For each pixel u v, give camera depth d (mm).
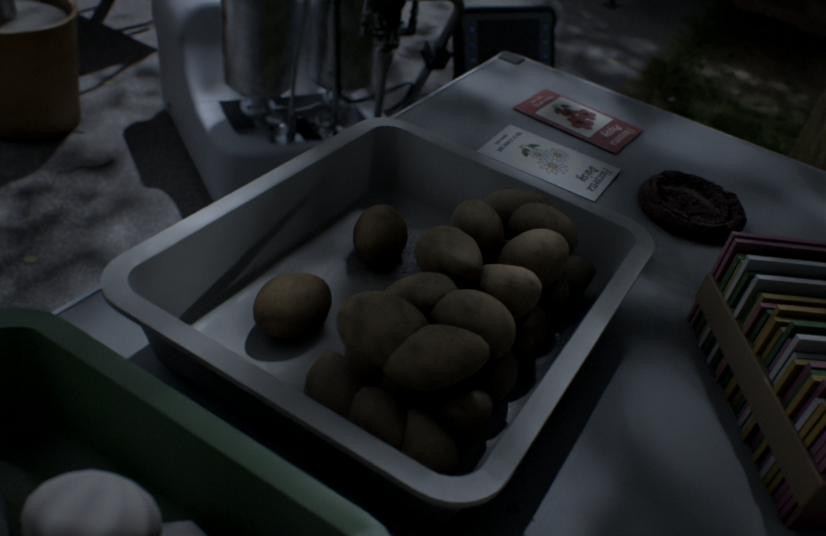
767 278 411
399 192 531
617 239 465
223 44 1481
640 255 437
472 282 368
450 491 285
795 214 628
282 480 277
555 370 348
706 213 580
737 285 433
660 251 547
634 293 500
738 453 402
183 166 1776
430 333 330
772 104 2754
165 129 1894
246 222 418
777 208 631
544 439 387
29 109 1686
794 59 3222
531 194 428
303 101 1763
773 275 425
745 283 425
